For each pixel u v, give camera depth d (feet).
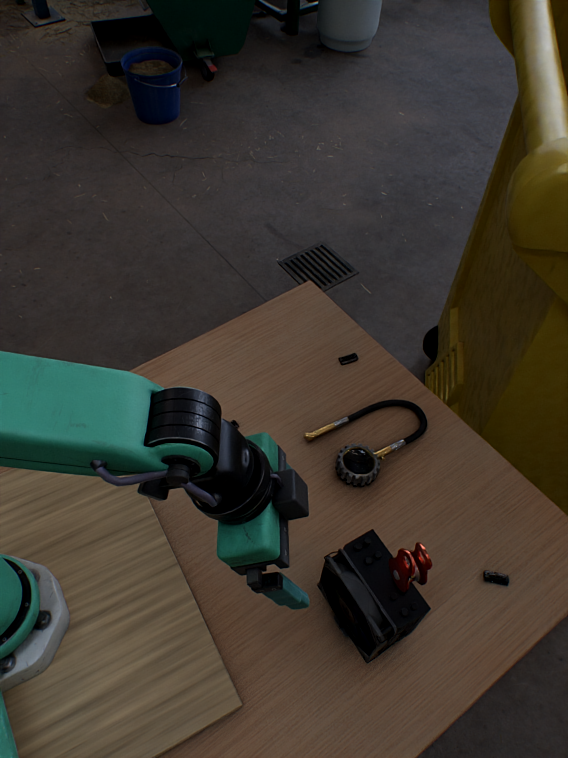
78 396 1.289
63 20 12.195
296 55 11.734
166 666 2.662
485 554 3.059
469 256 5.762
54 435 1.224
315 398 3.581
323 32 11.726
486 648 2.797
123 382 1.342
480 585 2.966
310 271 8.276
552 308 3.267
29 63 11.209
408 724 2.605
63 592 2.831
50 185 9.141
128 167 9.470
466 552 3.061
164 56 10.010
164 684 2.621
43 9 12.048
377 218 8.978
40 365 1.307
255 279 8.154
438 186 9.473
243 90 10.915
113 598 2.823
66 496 3.111
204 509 1.532
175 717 2.550
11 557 2.585
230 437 1.461
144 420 1.322
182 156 9.691
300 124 10.344
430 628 2.839
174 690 2.609
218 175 9.441
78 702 2.569
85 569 2.897
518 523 3.164
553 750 5.049
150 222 8.739
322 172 9.583
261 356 3.753
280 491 1.618
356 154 9.895
